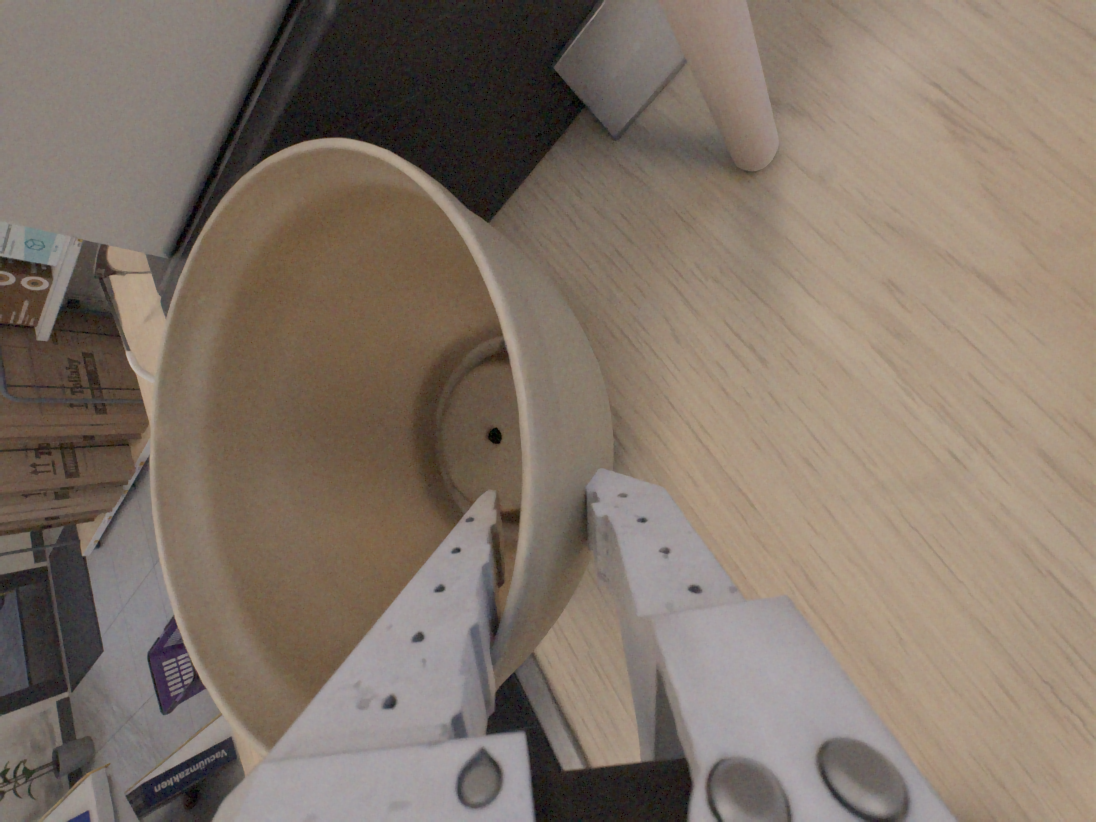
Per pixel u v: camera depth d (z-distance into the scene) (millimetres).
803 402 153
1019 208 126
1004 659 127
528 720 203
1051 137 123
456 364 226
